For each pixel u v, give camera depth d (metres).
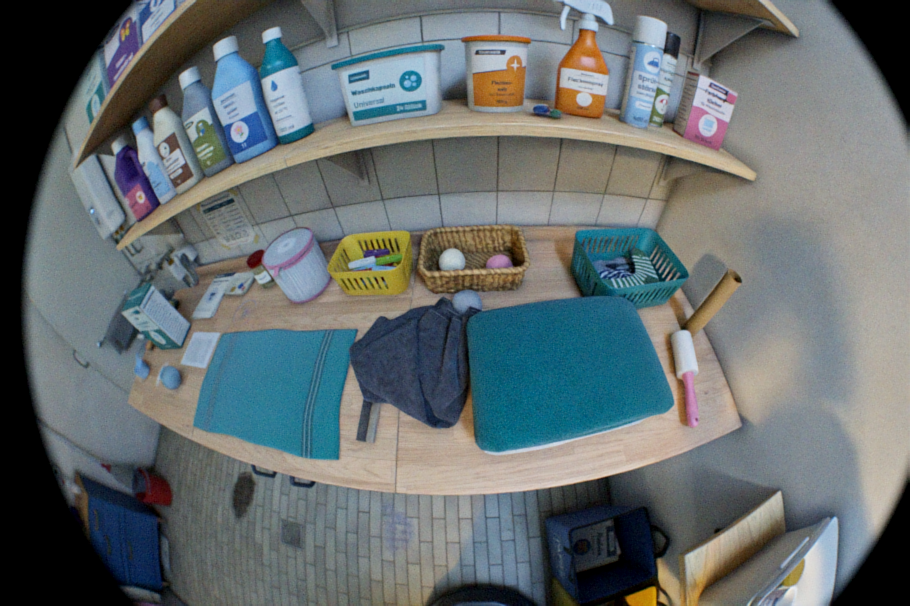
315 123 0.460
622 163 0.590
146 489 0.472
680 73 0.369
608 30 0.327
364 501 1.009
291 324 0.593
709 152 0.340
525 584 0.762
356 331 0.575
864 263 0.110
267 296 0.657
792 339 0.285
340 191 0.616
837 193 0.143
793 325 0.284
